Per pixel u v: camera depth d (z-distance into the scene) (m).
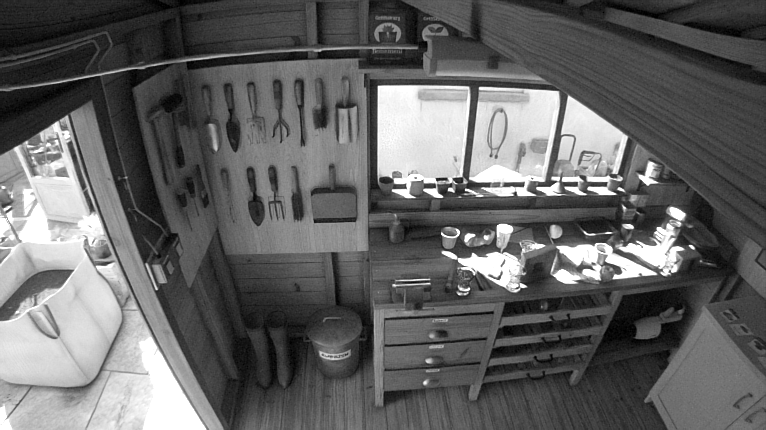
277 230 2.189
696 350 1.748
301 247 2.263
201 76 1.695
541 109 3.822
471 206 2.294
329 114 1.858
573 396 2.268
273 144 1.916
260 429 2.092
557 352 2.091
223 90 1.744
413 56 1.813
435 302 1.754
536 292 1.794
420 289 1.636
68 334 2.015
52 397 2.062
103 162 1.091
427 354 1.983
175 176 1.589
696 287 2.315
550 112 3.844
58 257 2.416
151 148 1.366
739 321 1.576
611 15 1.594
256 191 2.048
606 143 4.069
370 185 2.133
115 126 1.223
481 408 2.240
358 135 1.927
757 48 0.892
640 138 0.241
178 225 1.615
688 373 1.789
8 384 2.104
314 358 2.548
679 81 0.195
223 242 2.206
